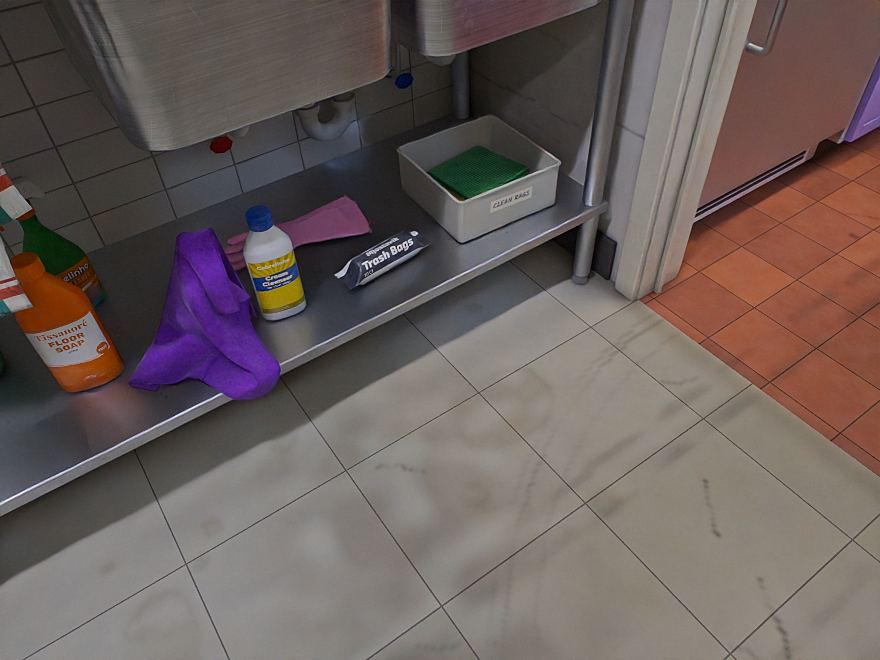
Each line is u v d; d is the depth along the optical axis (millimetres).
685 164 1299
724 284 1545
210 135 850
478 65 1636
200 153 1411
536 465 1230
